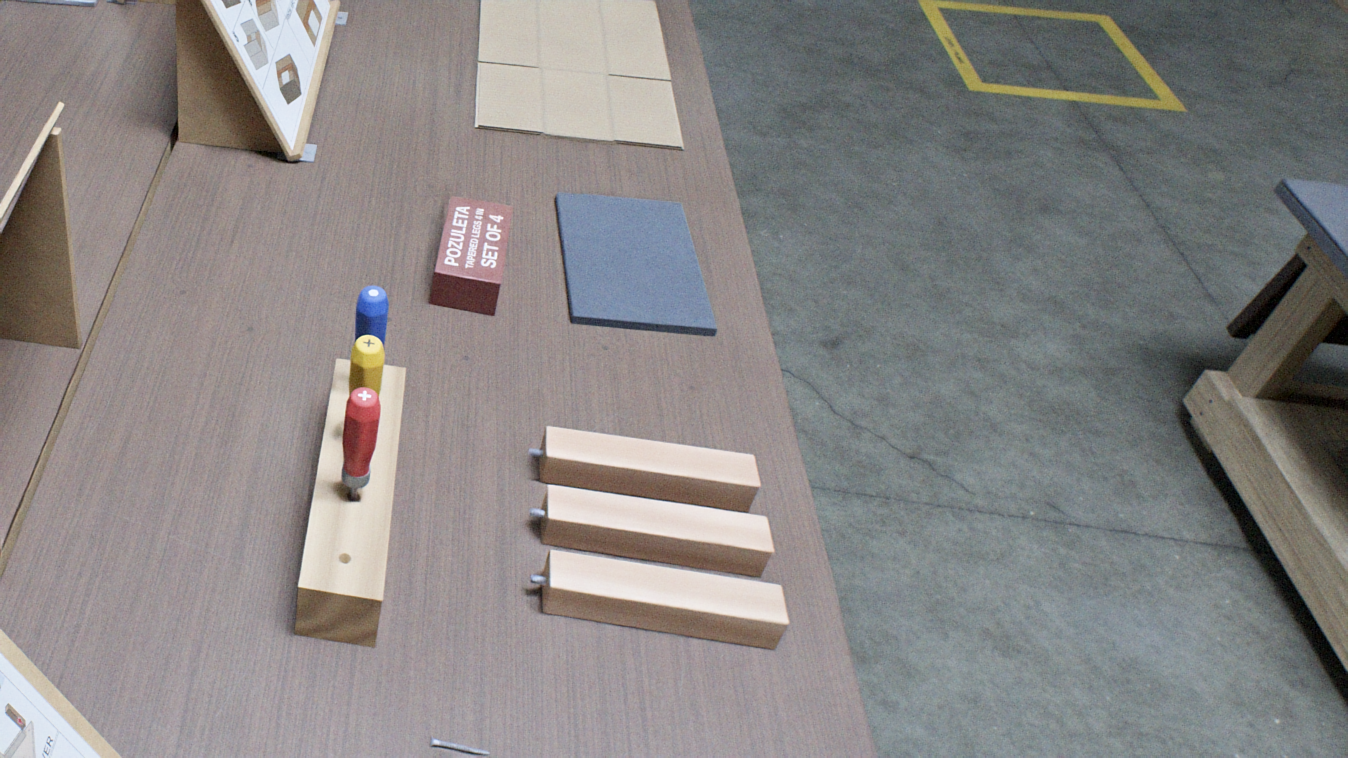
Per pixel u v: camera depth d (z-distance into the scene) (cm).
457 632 102.4
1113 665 196.6
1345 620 191.8
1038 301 268.4
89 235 145.0
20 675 82.7
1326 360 254.5
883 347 255.9
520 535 110.6
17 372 126.5
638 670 99.8
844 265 277.6
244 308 134.9
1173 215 294.6
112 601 104.4
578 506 108.3
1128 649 199.0
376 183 154.3
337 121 165.7
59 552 108.4
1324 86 344.6
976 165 310.7
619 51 180.7
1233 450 221.4
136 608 103.9
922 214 293.6
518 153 160.1
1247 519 220.7
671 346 130.8
